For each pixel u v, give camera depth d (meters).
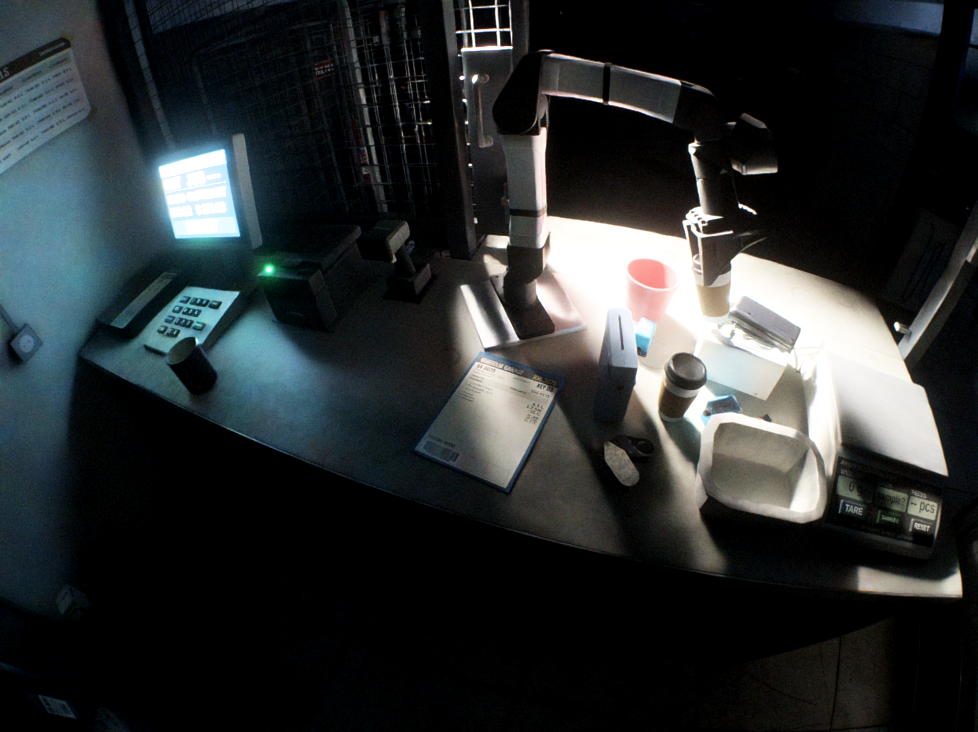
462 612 1.288
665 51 6.815
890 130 1.453
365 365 0.739
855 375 0.518
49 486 0.825
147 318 0.912
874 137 1.660
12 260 0.609
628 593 0.845
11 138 0.459
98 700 0.589
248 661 1.146
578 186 3.393
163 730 0.823
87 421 0.972
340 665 1.162
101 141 0.767
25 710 0.369
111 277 0.975
